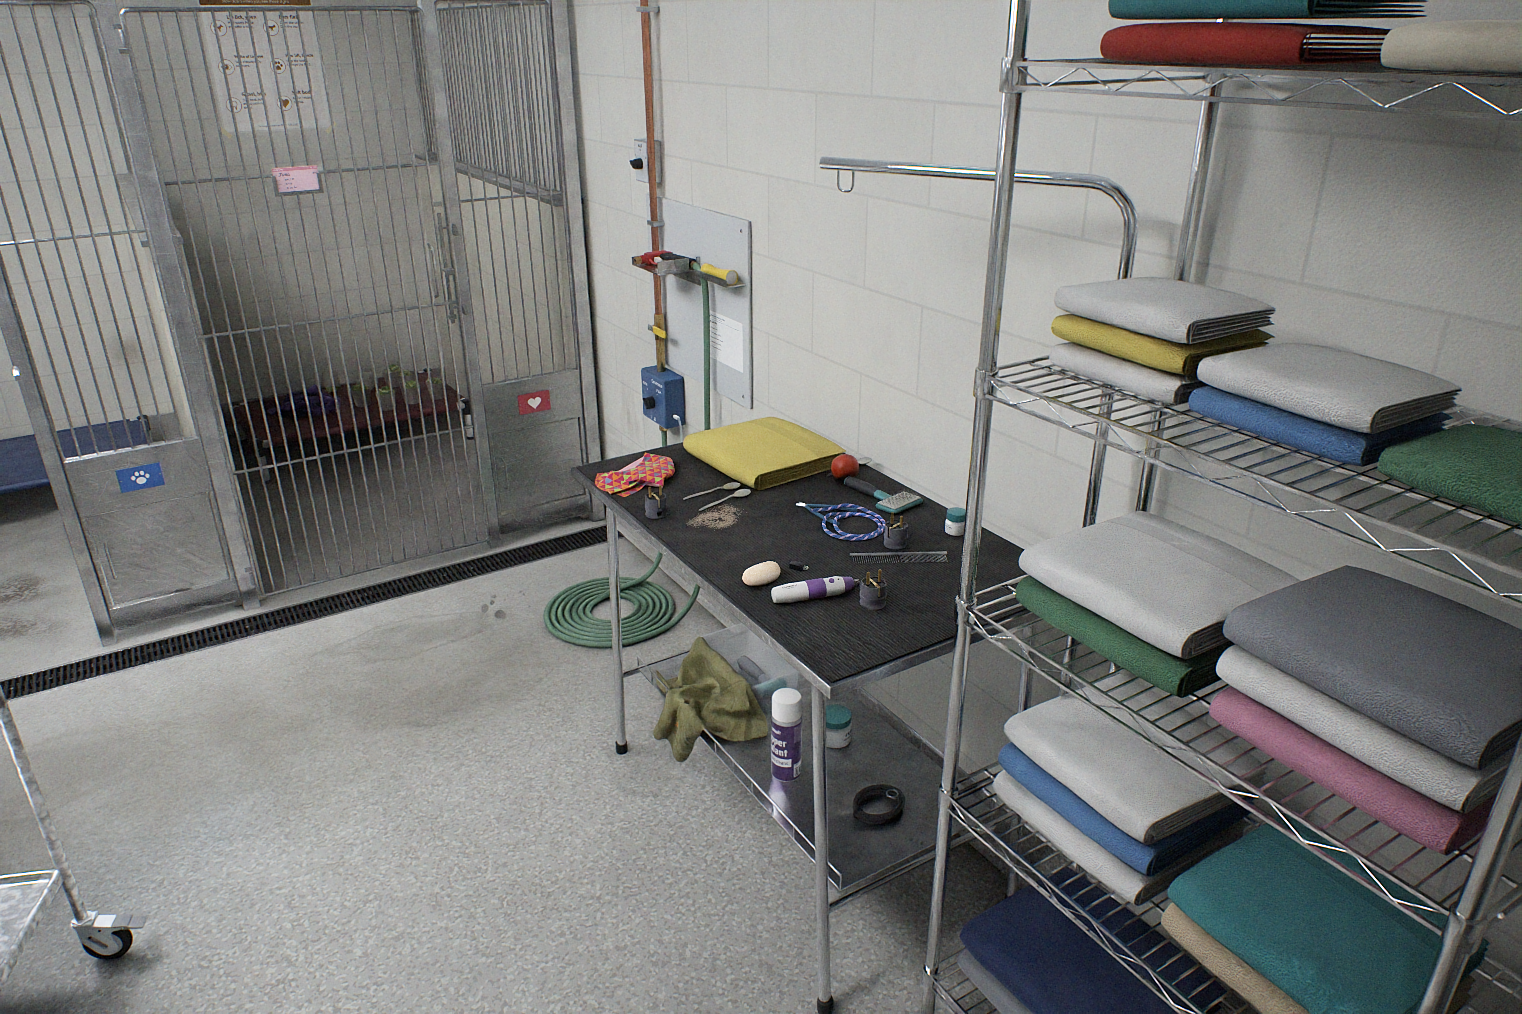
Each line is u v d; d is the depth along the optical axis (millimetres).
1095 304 1352
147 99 4319
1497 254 1246
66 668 3152
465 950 2162
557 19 3284
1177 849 1510
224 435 3253
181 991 2074
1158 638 1337
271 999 2055
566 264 3646
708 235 2867
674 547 2047
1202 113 1481
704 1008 2030
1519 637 1188
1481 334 1281
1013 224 1908
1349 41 1335
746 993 2060
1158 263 1660
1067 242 1809
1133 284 1417
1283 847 1471
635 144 3049
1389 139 1321
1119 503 1843
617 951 2157
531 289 3960
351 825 2506
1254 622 1222
